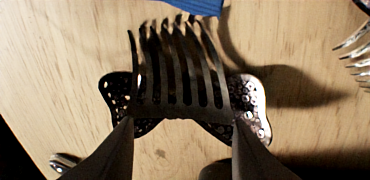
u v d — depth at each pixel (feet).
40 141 0.804
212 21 0.428
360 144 0.523
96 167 0.251
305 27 0.397
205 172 0.632
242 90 0.475
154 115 0.520
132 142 0.353
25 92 0.659
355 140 0.519
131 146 0.346
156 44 0.471
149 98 0.519
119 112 0.536
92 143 0.731
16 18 0.507
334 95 0.462
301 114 0.508
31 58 0.572
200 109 0.497
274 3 0.386
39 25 0.507
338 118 0.493
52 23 0.497
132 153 0.353
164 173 0.745
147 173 0.766
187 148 0.649
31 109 0.702
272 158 0.270
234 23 0.422
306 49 0.420
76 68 0.560
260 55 0.448
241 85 0.472
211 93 0.484
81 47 0.520
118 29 0.476
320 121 0.508
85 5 0.457
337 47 0.385
